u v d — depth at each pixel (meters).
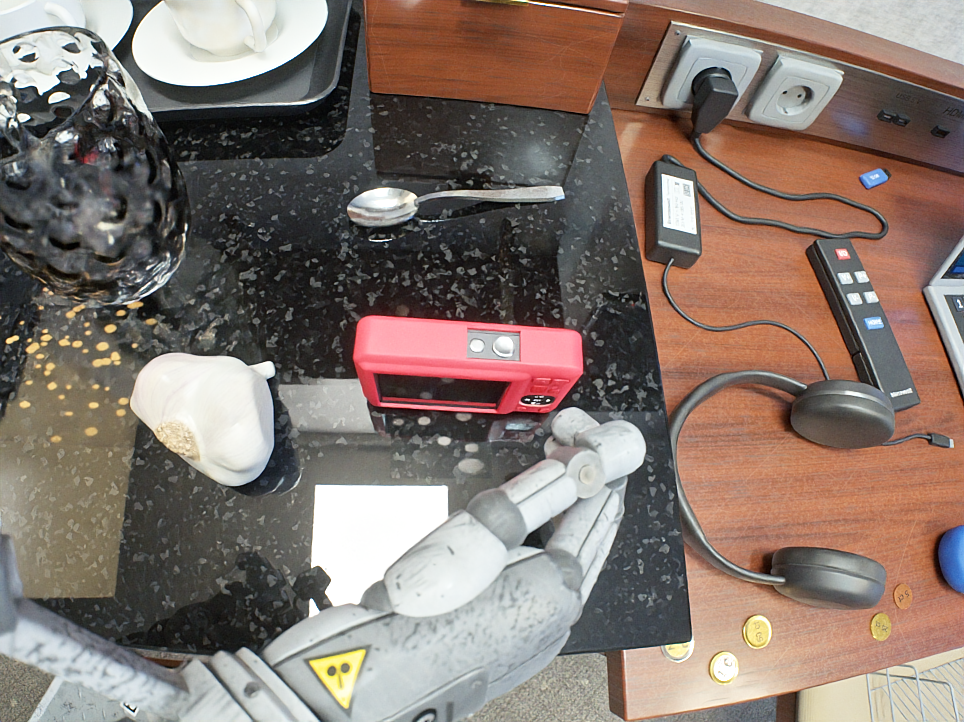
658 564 0.253
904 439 0.413
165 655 0.917
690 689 0.329
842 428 0.365
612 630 0.239
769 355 0.433
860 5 0.431
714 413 0.407
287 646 0.125
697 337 0.431
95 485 0.237
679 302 0.442
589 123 0.360
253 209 0.305
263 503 0.245
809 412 0.368
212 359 0.225
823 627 0.351
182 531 0.235
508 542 0.144
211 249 0.292
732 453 0.396
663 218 0.441
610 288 0.309
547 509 0.150
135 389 0.210
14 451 0.237
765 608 0.354
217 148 0.320
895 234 0.513
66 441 0.243
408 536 0.247
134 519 0.234
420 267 0.301
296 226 0.303
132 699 0.093
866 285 0.451
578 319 0.299
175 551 0.231
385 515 0.249
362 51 0.367
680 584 0.250
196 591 0.226
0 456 0.235
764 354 0.433
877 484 0.399
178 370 0.211
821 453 0.404
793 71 0.446
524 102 0.355
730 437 0.401
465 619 0.130
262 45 0.309
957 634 0.355
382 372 0.219
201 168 0.313
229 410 0.206
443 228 0.313
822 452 0.405
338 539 0.243
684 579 0.251
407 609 0.130
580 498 0.167
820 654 0.343
